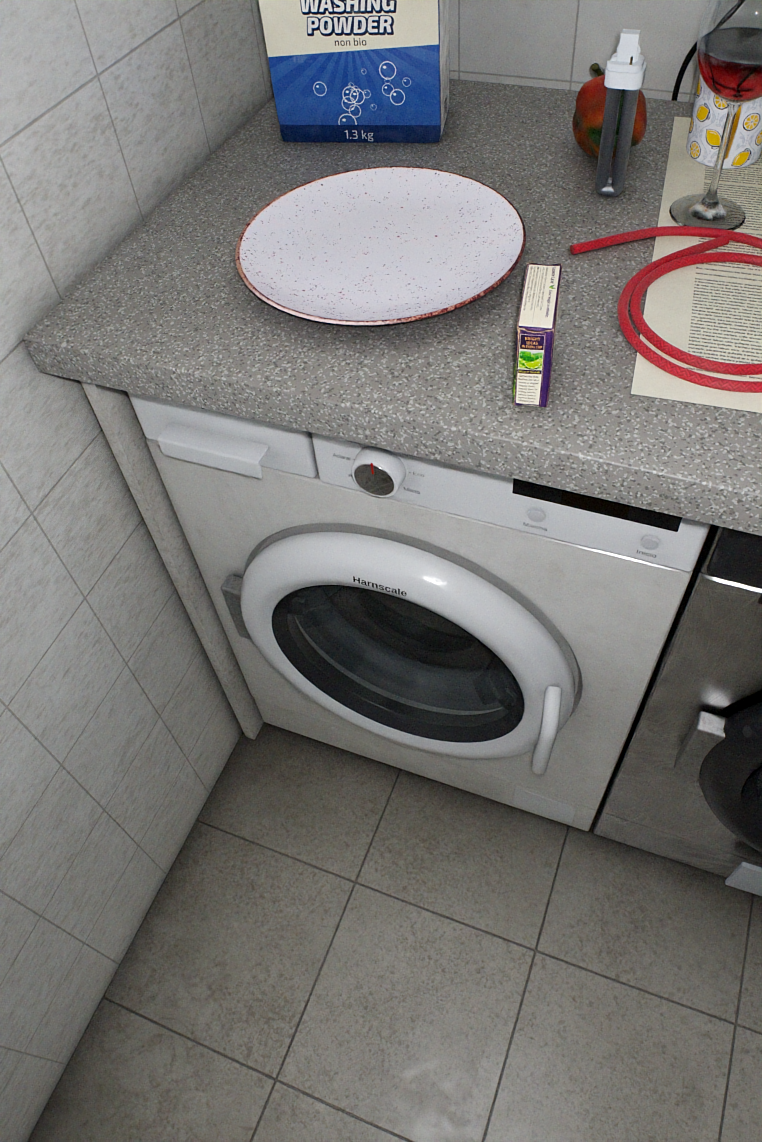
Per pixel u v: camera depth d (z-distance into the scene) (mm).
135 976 1223
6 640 817
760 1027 1123
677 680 875
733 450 575
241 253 737
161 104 826
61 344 709
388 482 759
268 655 1105
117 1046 1164
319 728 1381
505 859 1297
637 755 1038
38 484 804
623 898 1247
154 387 705
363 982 1199
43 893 991
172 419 844
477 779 1298
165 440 834
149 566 1036
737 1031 1122
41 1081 1094
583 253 741
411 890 1277
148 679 1106
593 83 807
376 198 806
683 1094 1081
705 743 897
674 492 575
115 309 737
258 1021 1175
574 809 1247
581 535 747
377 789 1385
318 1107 1102
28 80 661
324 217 792
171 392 701
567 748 1094
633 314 668
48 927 1020
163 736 1187
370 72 845
